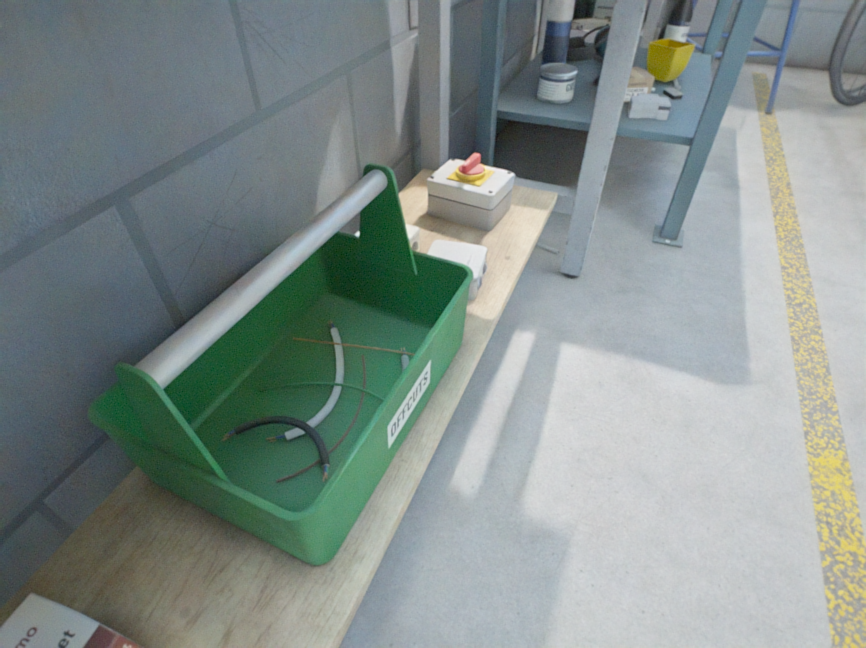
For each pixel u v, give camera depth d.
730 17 2.228
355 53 0.797
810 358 0.932
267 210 0.700
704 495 0.734
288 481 0.530
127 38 0.454
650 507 0.722
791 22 1.652
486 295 0.763
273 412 0.597
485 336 0.698
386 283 0.691
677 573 0.654
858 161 1.541
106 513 0.512
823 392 0.872
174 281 0.581
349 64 0.791
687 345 0.961
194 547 0.486
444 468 0.772
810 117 1.808
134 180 0.501
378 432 0.471
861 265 1.145
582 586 0.644
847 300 1.054
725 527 0.698
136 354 0.559
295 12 0.647
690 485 0.746
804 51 2.200
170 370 0.362
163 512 0.512
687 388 0.883
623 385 0.890
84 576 0.466
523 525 0.704
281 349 0.675
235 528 0.499
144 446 0.430
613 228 1.269
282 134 0.687
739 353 0.944
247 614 0.442
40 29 0.389
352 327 0.705
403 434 0.555
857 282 1.099
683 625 0.609
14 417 0.451
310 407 0.602
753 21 0.896
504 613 0.622
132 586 0.459
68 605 0.447
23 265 0.424
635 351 0.951
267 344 0.672
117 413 0.488
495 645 0.596
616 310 1.038
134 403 0.382
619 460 0.779
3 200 0.397
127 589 0.457
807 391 0.874
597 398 0.869
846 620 0.609
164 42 0.489
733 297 1.065
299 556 0.463
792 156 1.569
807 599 0.628
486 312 0.735
